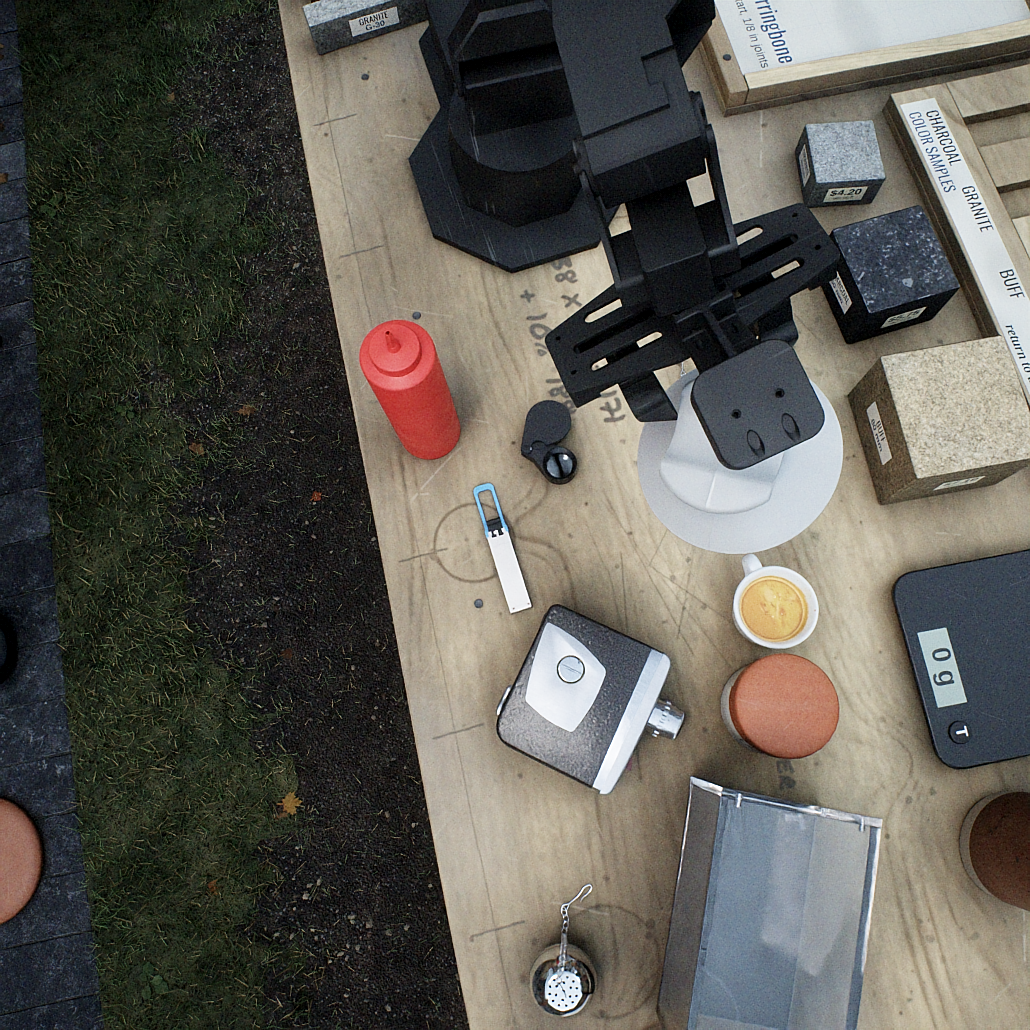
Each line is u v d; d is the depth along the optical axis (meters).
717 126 0.812
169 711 1.539
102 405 1.693
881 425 0.680
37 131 1.868
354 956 1.425
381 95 0.837
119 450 1.668
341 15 0.816
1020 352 0.717
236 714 1.532
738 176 0.798
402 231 0.799
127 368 1.711
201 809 1.494
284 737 1.520
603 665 0.637
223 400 1.686
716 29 0.800
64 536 1.629
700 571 0.707
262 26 1.913
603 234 0.362
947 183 0.760
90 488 1.651
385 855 1.463
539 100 0.699
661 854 0.654
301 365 1.697
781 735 0.600
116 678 1.553
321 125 0.832
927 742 0.666
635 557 0.712
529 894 0.651
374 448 0.747
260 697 1.540
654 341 0.443
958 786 0.657
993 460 0.638
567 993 0.584
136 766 1.516
